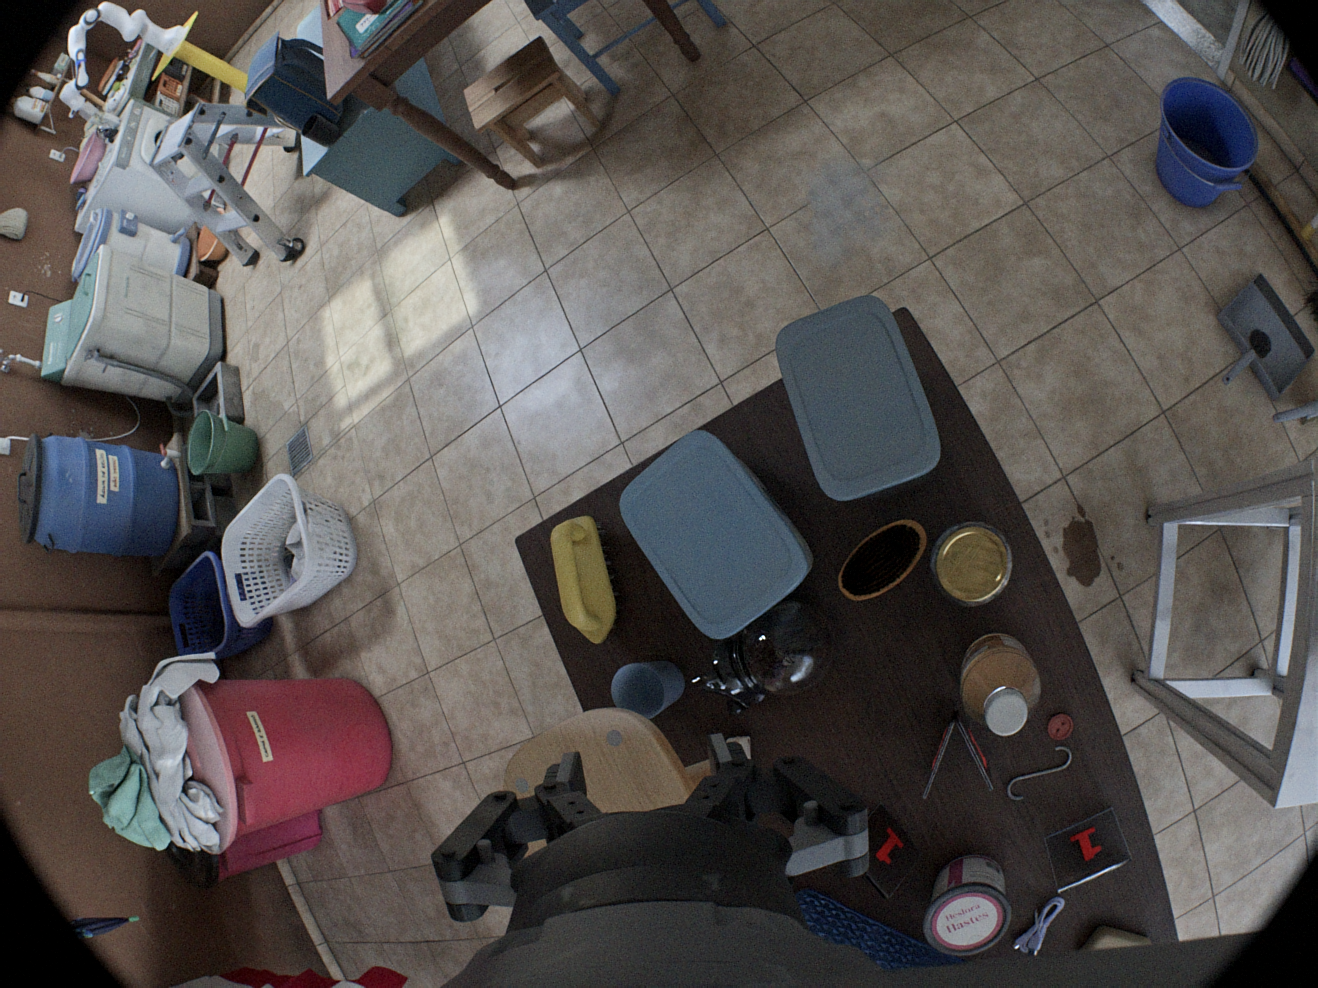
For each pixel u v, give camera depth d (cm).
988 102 143.3
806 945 8.3
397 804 193.3
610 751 44.4
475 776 181.2
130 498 198.2
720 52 178.1
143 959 129.6
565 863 13.3
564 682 172.5
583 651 83.4
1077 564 125.5
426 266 214.4
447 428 199.8
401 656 197.8
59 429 209.9
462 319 203.3
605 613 78.5
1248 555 106.8
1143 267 124.2
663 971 7.0
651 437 170.9
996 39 143.1
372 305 224.0
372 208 234.0
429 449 202.2
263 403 248.4
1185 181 109.8
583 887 11.9
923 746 65.2
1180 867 100.3
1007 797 60.2
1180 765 106.7
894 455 53.0
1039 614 62.2
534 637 177.9
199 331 255.2
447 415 200.4
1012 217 139.1
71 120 250.0
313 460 227.5
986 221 141.8
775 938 8.3
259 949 177.1
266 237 236.4
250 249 264.6
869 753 67.5
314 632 217.7
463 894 17.1
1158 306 122.1
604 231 185.3
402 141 194.1
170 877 164.6
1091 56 130.9
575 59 201.7
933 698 65.6
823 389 56.1
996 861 59.2
